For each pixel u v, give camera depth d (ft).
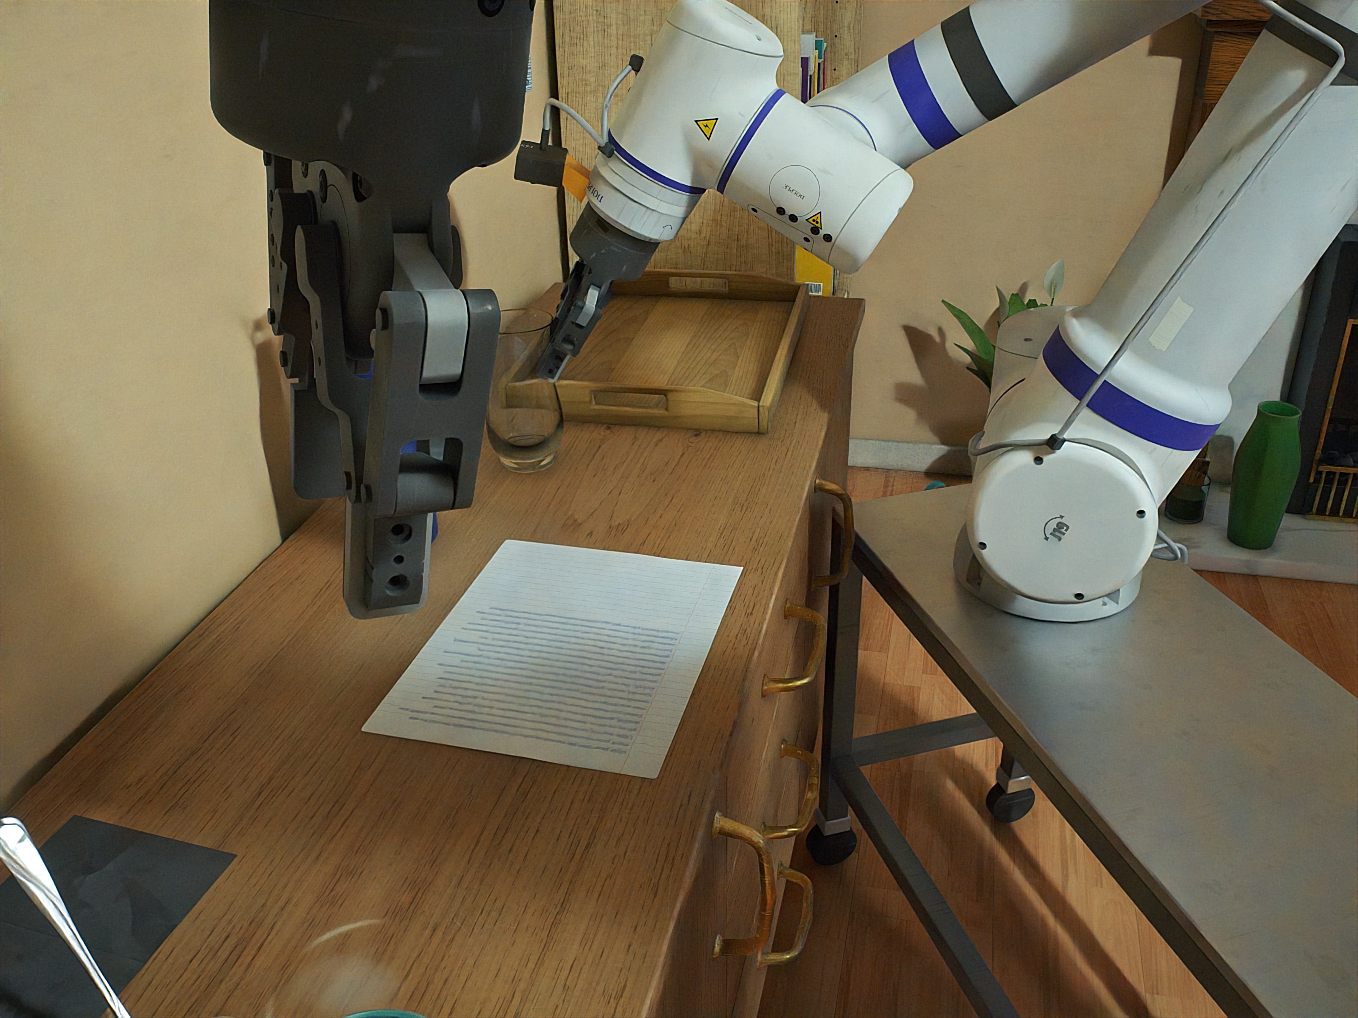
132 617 3.014
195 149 3.084
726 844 3.092
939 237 8.483
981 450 3.412
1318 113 2.739
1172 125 7.787
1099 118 7.873
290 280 1.066
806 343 4.947
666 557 3.447
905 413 9.162
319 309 0.959
